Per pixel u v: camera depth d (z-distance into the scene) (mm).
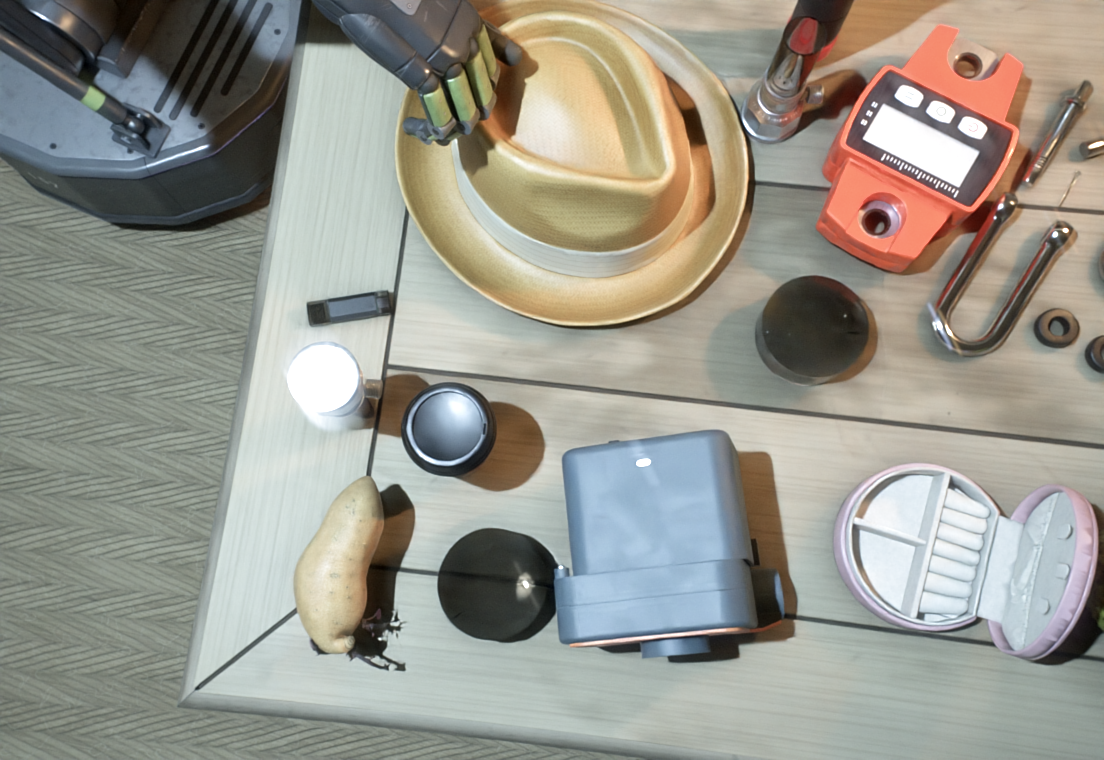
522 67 844
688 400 900
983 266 920
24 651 1637
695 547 759
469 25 748
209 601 865
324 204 929
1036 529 830
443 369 902
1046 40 959
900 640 861
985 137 880
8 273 1748
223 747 1610
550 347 906
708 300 914
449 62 735
